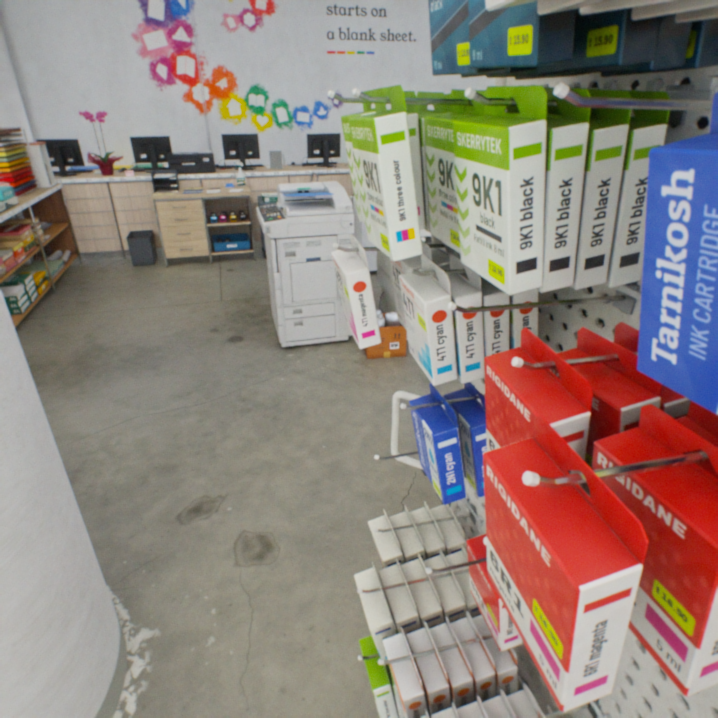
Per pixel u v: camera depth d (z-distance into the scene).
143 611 1.874
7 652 1.143
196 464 2.631
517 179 0.307
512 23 0.292
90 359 3.706
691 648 0.230
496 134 0.305
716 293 0.182
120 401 3.186
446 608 0.653
